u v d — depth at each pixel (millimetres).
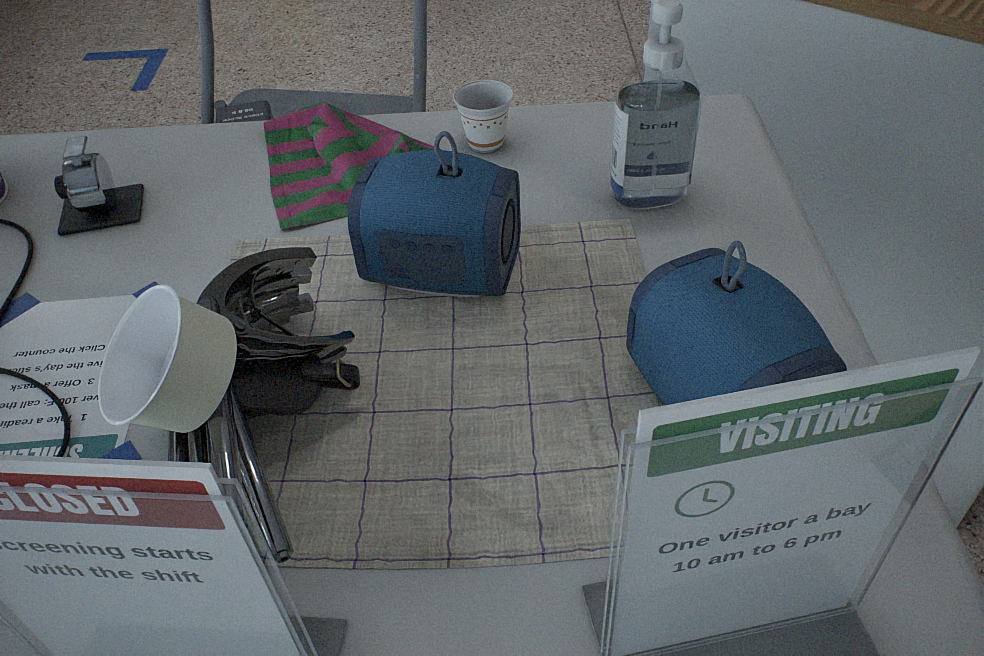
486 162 660
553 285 693
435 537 531
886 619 480
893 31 950
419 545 527
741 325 511
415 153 664
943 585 492
